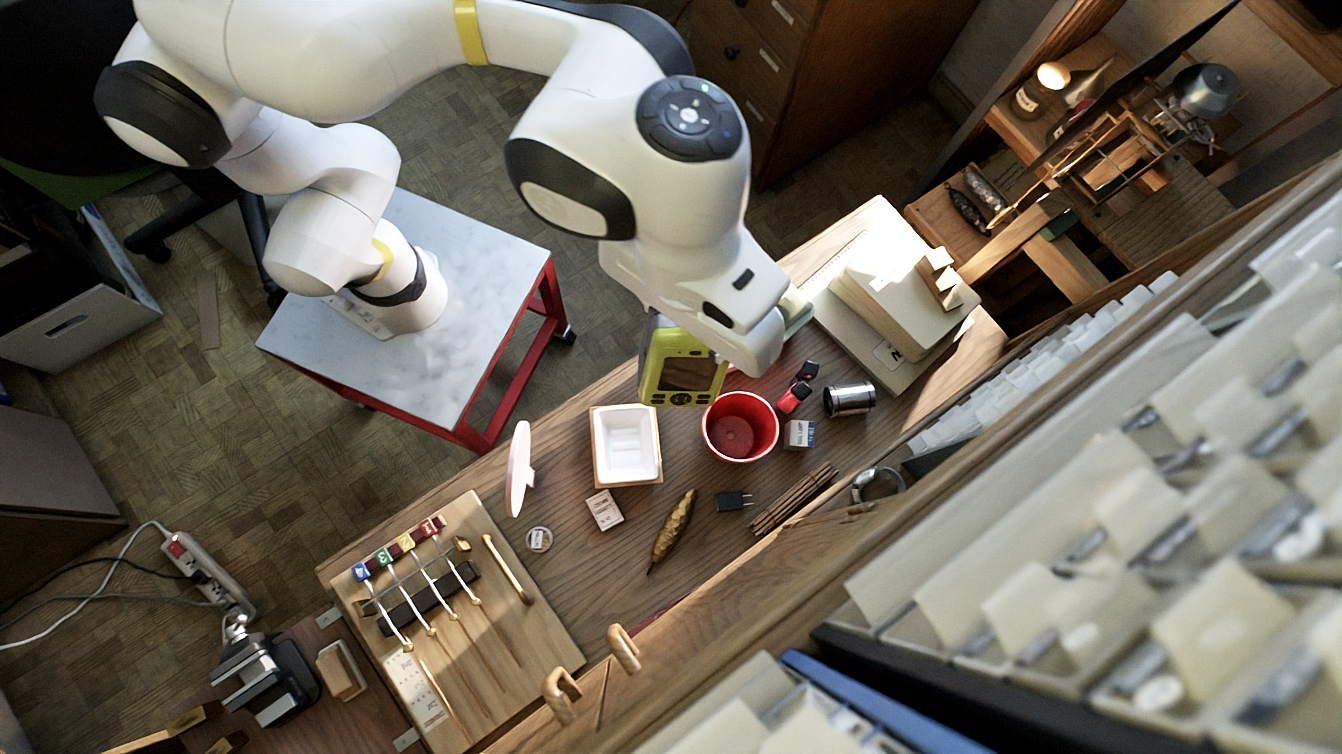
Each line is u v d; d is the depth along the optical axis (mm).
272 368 1776
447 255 1328
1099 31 1465
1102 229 995
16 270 1453
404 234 1333
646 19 534
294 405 1756
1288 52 1327
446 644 994
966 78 1981
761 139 1762
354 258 963
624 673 650
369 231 978
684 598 895
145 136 615
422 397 1257
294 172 834
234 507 1686
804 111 1680
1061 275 1047
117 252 1785
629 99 472
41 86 1024
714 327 628
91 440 1703
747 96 1696
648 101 460
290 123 807
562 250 1910
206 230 1853
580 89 509
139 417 1724
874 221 1231
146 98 593
